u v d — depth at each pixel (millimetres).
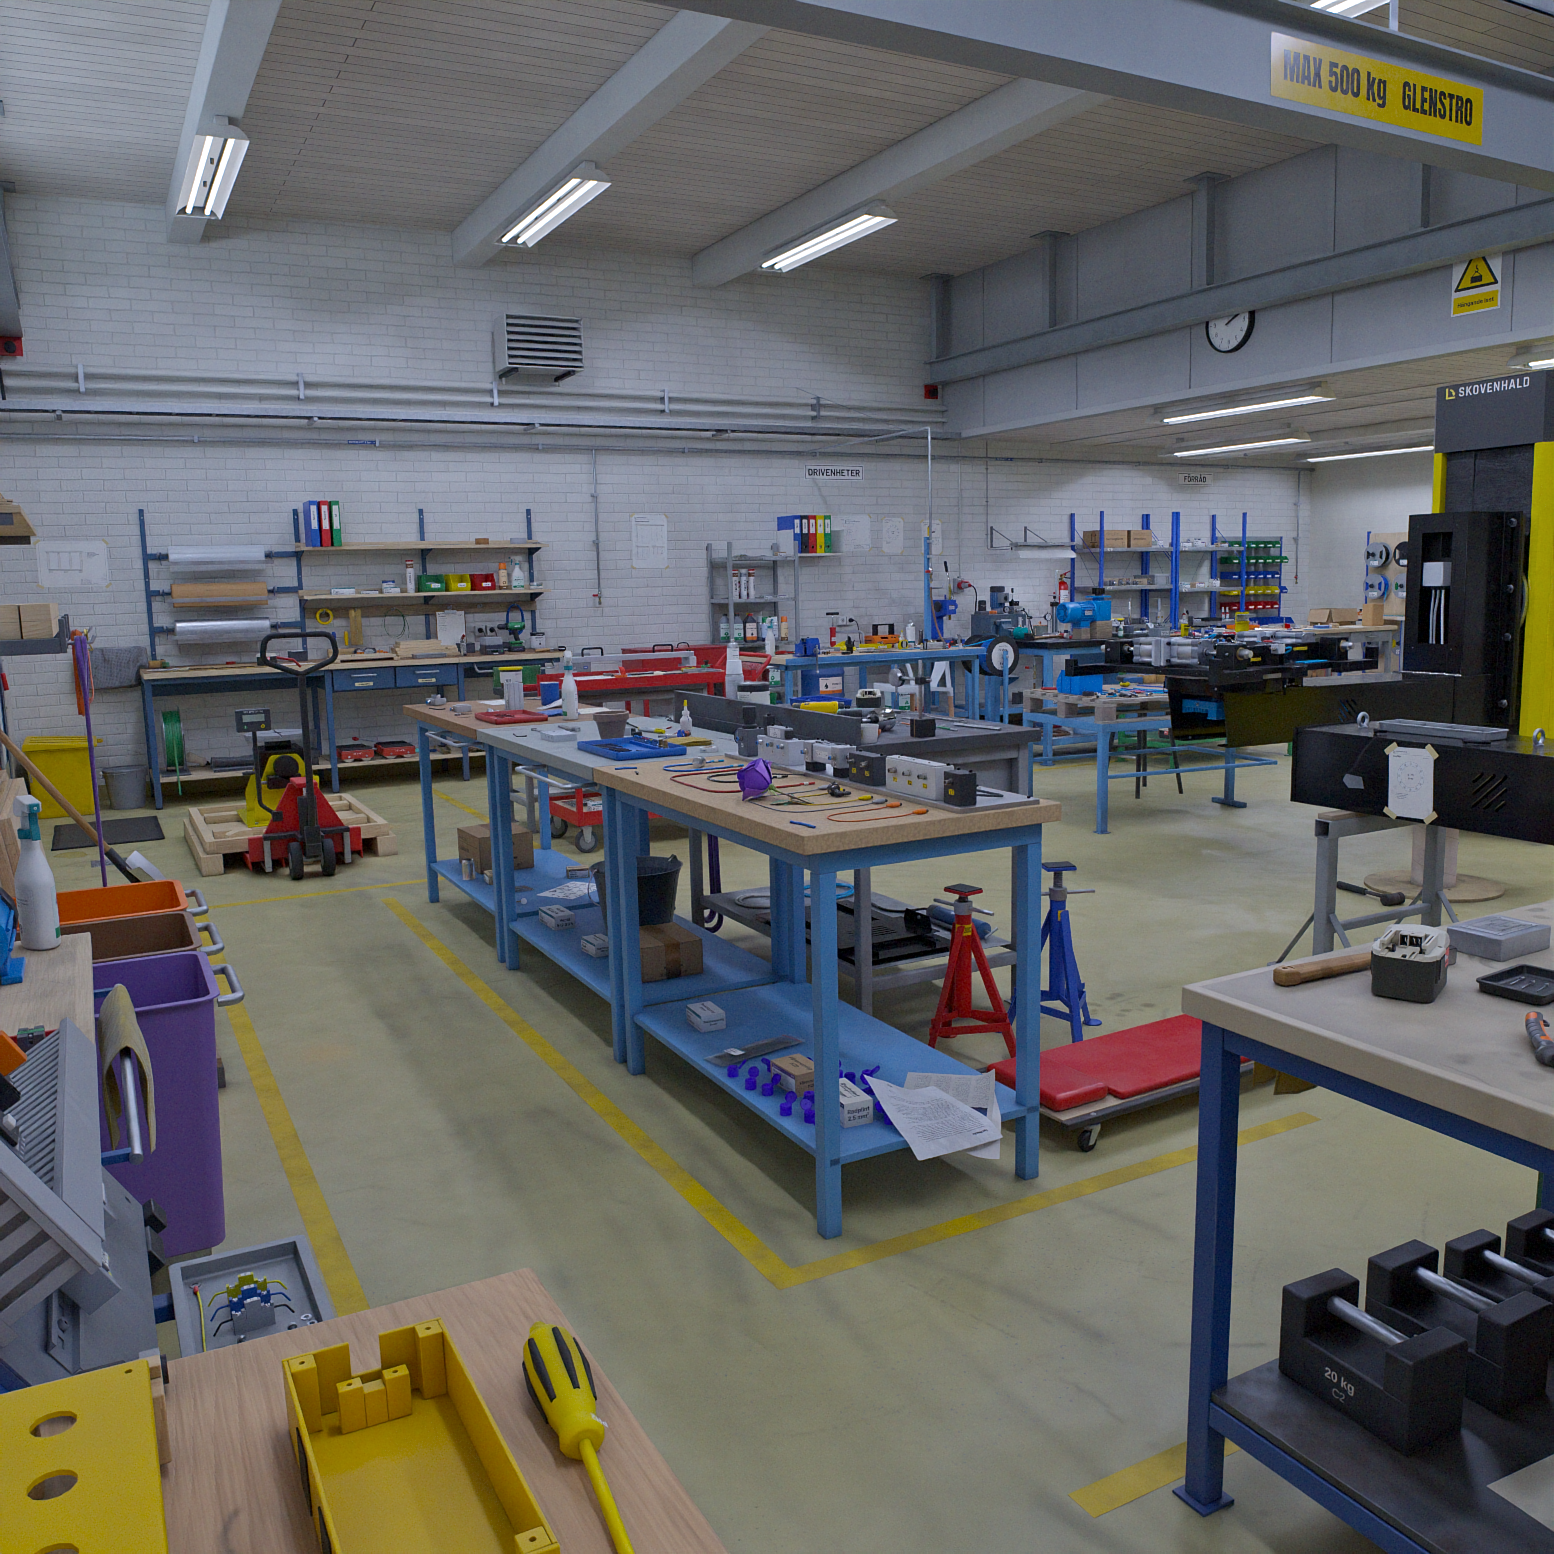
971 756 4012
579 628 10420
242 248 8927
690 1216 2863
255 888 6157
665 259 10381
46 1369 909
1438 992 1751
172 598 8847
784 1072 3092
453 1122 3398
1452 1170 2974
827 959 2661
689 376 10599
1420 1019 1665
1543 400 6200
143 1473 606
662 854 6723
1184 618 13321
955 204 9199
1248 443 11285
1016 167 8379
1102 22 3094
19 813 2134
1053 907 3858
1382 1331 1804
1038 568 12515
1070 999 3803
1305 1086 1997
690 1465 2043
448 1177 3078
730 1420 2153
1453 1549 1553
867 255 10617
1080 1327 2397
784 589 11247
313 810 6202
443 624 9825
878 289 11325
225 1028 4170
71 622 8715
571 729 4470
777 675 10908
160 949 3128
